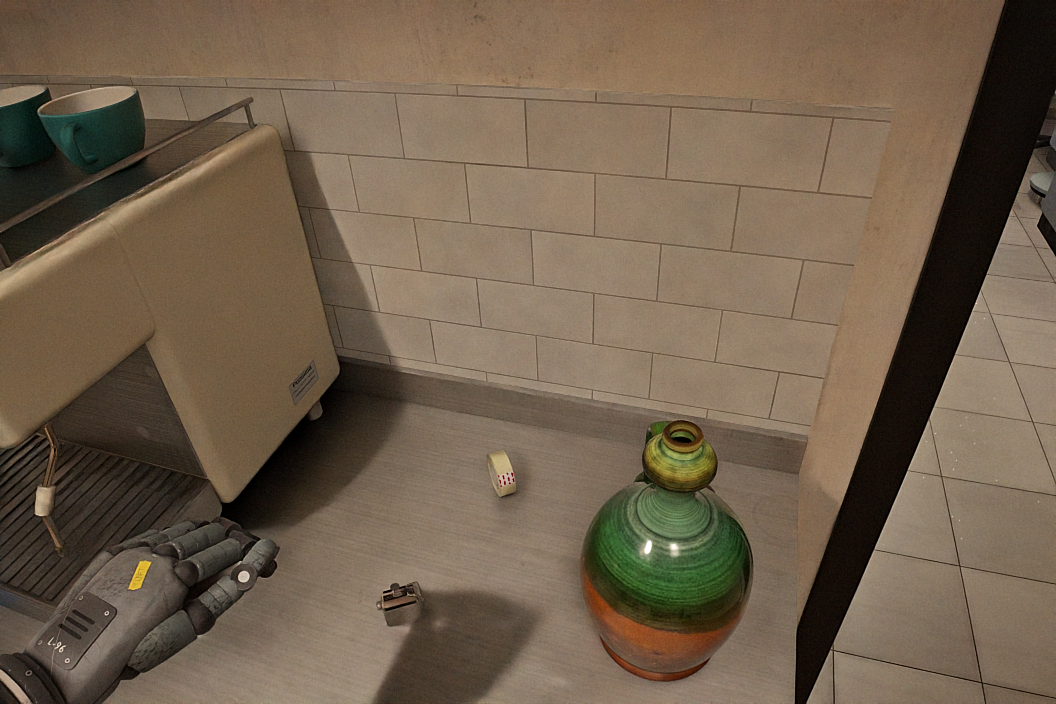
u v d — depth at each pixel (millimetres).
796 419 826
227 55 782
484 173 761
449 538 806
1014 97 557
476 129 733
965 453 2072
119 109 632
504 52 684
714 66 631
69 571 666
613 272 785
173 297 660
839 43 587
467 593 744
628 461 894
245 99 739
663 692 645
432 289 882
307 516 841
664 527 568
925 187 634
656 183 707
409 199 812
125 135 646
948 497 1937
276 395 844
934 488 1967
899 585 1716
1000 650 1556
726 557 569
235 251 735
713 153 670
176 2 761
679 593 555
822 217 673
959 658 1548
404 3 685
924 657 1557
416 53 712
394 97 740
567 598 734
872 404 790
